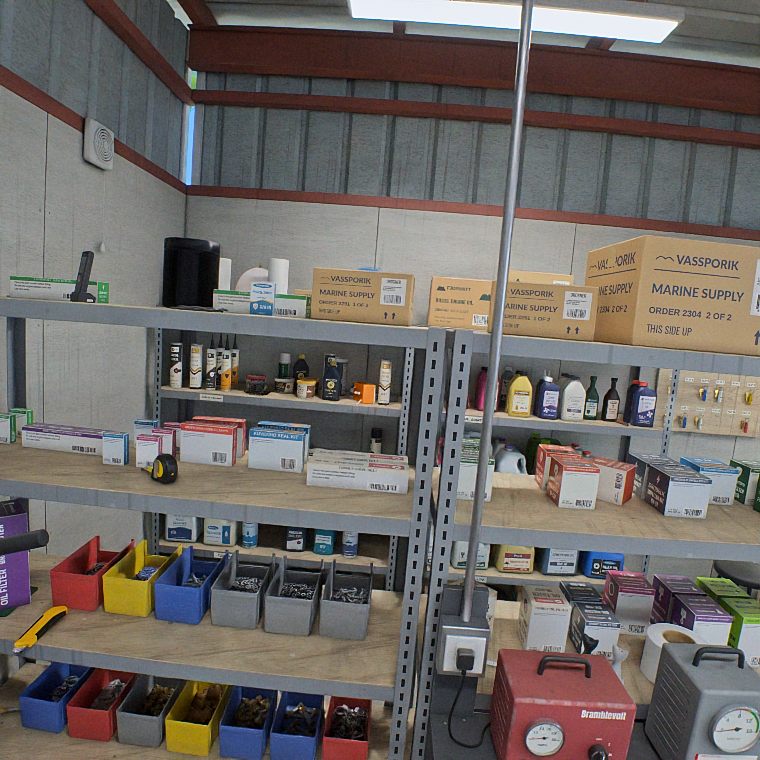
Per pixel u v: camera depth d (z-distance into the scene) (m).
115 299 2.214
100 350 2.130
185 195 2.841
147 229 2.443
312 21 2.747
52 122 1.690
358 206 2.828
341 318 1.257
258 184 2.927
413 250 2.847
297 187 2.922
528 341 1.060
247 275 2.668
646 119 2.802
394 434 2.979
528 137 2.817
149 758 1.363
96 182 1.987
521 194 2.857
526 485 1.425
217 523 2.670
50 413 1.830
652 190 2.826
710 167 2.798
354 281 1.243
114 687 1.583
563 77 2.634
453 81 2.666
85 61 1.931
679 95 2.622
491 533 1.114
